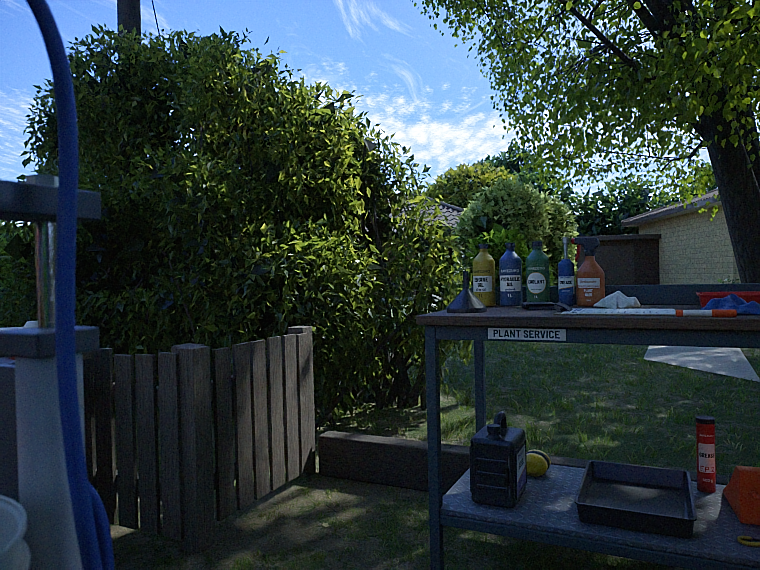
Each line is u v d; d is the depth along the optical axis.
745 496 1.608
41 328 0.572
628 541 1.536
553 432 3.432
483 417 2.233
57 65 0.524
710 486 1.838
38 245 0.571
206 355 2.103
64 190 0.521
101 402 2.227
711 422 1.835
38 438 0.554
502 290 2.114
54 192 0.553
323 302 3.290
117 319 3.981
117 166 4.593
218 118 4.263
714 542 1.506
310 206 4.037
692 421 3.583
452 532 2.155
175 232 4.415
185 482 2.070
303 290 3.368
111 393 2.210
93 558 0.519
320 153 3.760
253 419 2.422
